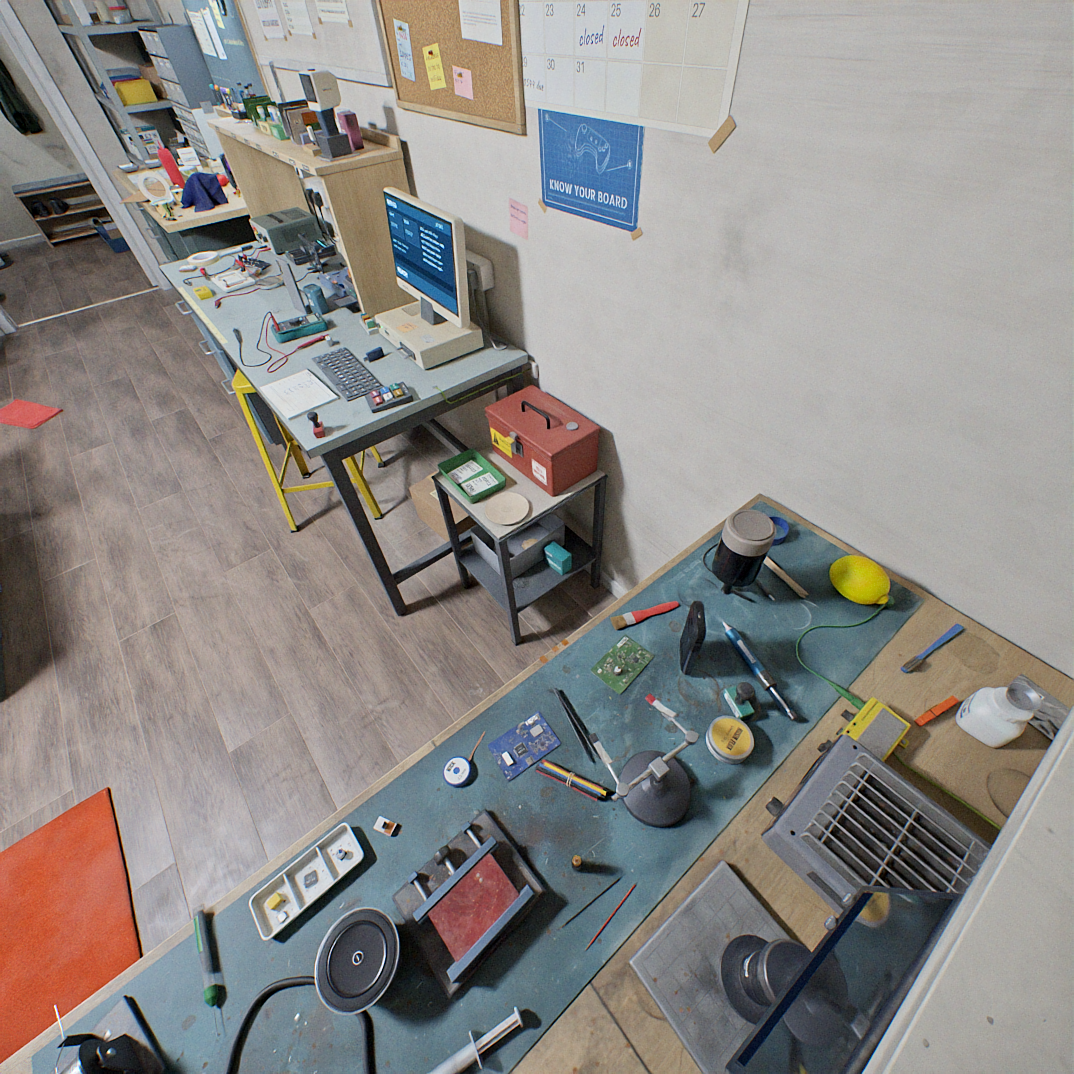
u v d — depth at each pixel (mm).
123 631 1824
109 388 2969
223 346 1594
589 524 1753
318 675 1676
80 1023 549
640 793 661
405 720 1562
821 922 583
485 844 617
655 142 878
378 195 1496
